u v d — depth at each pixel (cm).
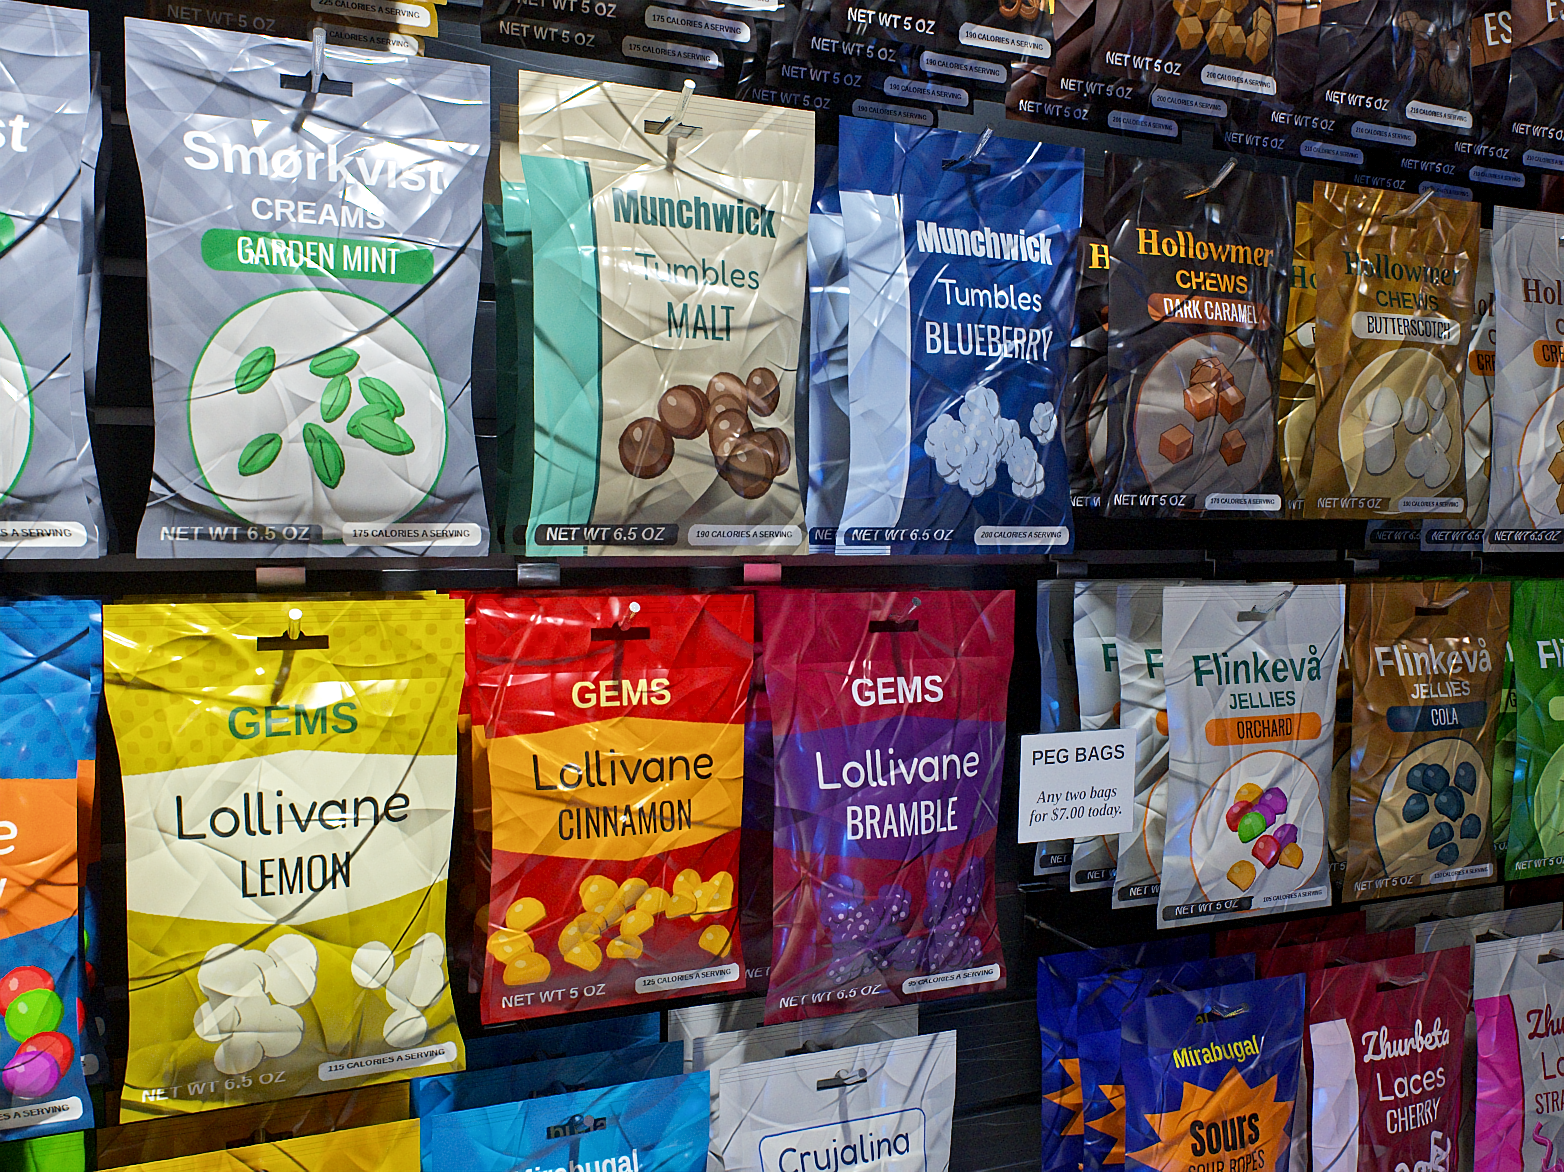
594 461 57.5
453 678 56.9
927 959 65.5
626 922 59.0
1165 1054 73.2
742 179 60.5
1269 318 72.0
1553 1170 83.5
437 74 55.1
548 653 58.4
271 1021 53.2
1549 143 80.4
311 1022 53.9
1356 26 72.9
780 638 62.6
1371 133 80.2
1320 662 75.4
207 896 52.3
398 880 55.4
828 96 74.9
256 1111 58.7
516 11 60.2
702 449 58.9
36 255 49.4
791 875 63.0
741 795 62.3
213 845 52.3
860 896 63.2
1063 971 80.1
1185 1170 72.6
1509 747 86.2
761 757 67.1
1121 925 93.8
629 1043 69.6
